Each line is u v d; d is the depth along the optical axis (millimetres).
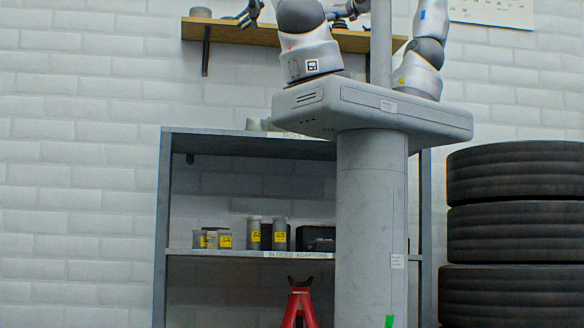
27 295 2322
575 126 2824
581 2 2918
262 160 2547
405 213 1518
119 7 2520
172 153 2421
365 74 2672
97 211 2409
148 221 2438
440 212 2655
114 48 2496
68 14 2479
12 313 2303
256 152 2400
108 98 2469
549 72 2835
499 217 2078
